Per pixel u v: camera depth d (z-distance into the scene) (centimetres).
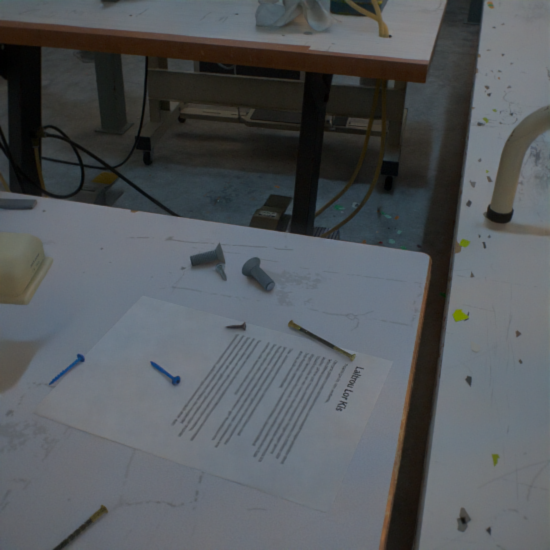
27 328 69.9
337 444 58.3
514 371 65.6
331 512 52.9
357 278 77.4
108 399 62.1
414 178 271.1
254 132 303.9
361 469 56.2
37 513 52.5
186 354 67.0
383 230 240.0
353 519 52.4
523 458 57.2
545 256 81.4
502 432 59.5
